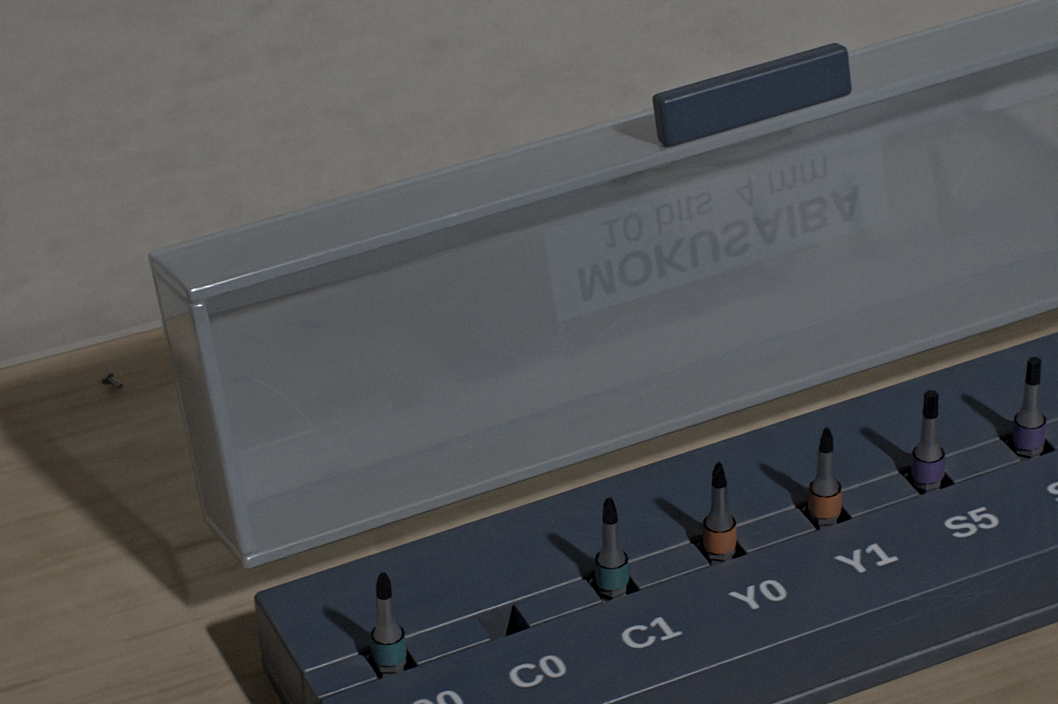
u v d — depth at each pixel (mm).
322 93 541
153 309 553
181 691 474
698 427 520
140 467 517
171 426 525
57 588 494
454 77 549
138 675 477
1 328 543
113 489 513
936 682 469
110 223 539
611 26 556
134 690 474
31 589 494
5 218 531
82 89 522
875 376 529
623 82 564
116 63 522
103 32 518
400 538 500
